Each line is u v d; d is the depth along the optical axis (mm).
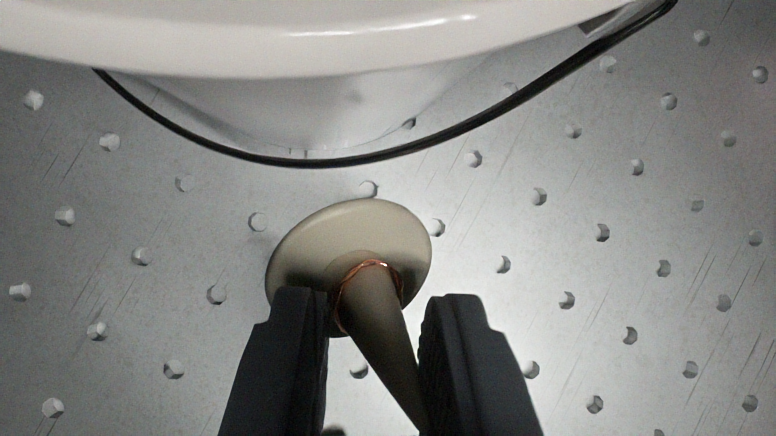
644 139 357
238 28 68
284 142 289
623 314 352
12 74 312
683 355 357
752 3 367
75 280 314
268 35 69
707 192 361
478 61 180
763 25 368
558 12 75
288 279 128
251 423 76
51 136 314
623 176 354
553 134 349
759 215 365
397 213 129
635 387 352
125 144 319
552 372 346
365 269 126
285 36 69
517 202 346
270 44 69
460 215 341
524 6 73
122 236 318
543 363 346
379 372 110
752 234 374
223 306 323
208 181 324
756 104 366
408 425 335
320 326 98
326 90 142
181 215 322
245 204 326
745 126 365
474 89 344
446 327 100
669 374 355
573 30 352
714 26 364
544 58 350
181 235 321
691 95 361
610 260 352
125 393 316
